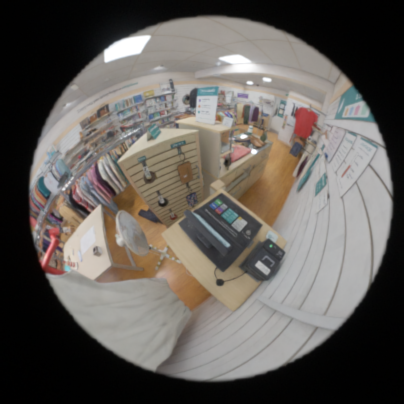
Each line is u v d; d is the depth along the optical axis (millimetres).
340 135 299
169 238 634
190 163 697
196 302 958
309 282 170
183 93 2573
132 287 305
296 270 285
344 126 233
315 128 966
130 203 1905
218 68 1589
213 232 464
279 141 3903
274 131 4625
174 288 1065
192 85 2481
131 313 165
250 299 383
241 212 684
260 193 2024
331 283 88
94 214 936
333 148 419
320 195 470
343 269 79
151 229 1589
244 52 622
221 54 816
